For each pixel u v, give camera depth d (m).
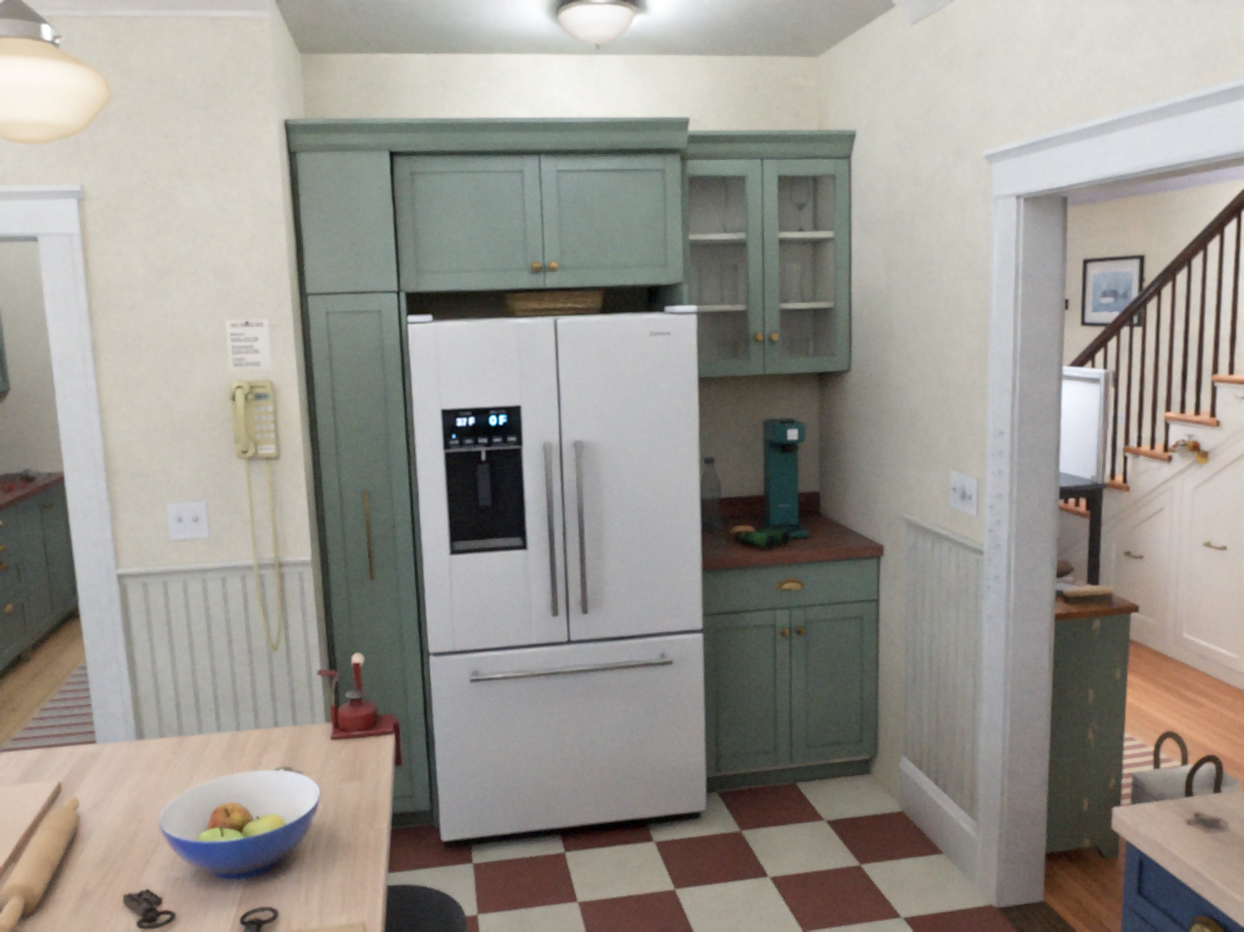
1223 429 4.687
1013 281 2.805
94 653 3.143
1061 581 3.464
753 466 4.303
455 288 3.478
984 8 2.889
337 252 3.320
